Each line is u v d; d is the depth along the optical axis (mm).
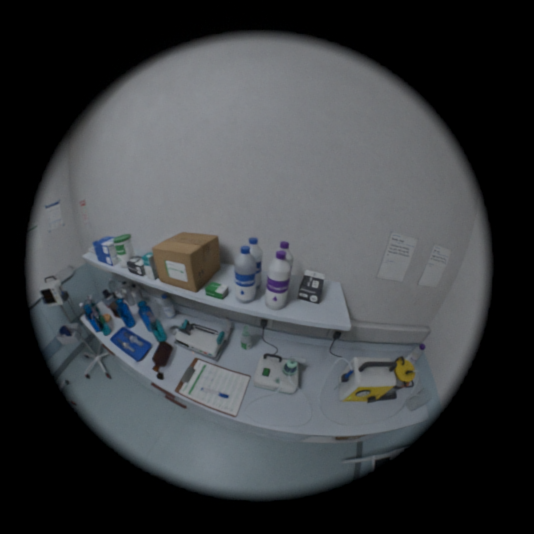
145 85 423
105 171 741
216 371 717
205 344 786
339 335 723
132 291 960
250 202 640
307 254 676
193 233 701
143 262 606
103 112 515
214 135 539
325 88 353
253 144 530
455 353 353
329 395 601
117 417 774
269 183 588
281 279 471
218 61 350
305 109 419
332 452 734
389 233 536
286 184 574
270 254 721
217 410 538
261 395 622
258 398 608
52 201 768
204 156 591
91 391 864
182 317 1032
